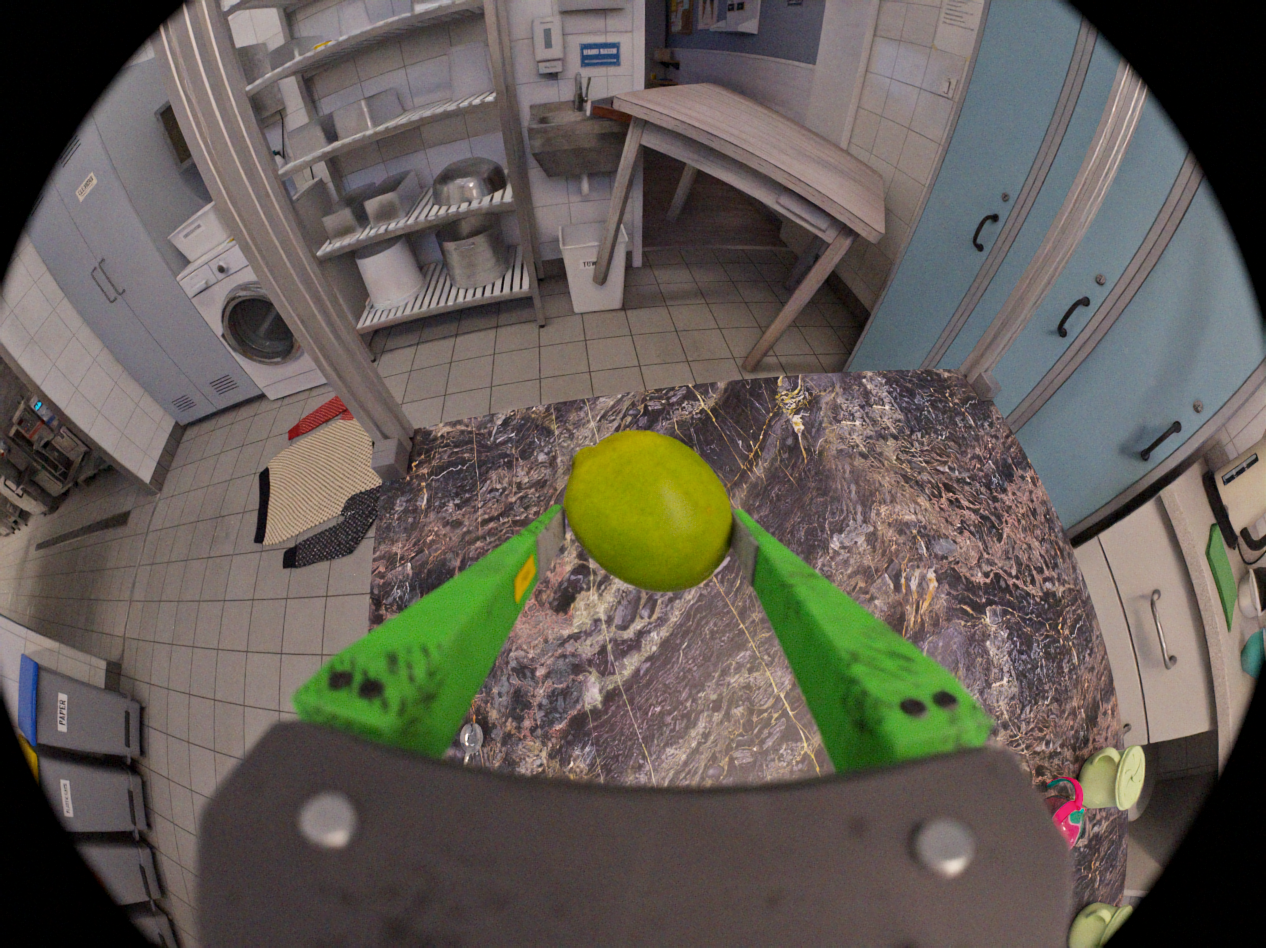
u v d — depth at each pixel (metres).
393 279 1.395
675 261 1.983
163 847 0.446
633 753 0.318
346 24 0.581
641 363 1.564
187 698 0.828
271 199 0.192
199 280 0.877
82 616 0.859
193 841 0.529
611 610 0.386
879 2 0.637
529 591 0.112
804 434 0.491
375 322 1.450
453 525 0.432
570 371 1.546
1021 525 0.417
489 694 0.343
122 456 1.017
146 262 0.684
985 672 0.327
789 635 0.084
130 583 1.021
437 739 0.055
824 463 0.469
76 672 0.511
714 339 1.642
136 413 1.110
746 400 0.519
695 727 0.329
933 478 0.458
